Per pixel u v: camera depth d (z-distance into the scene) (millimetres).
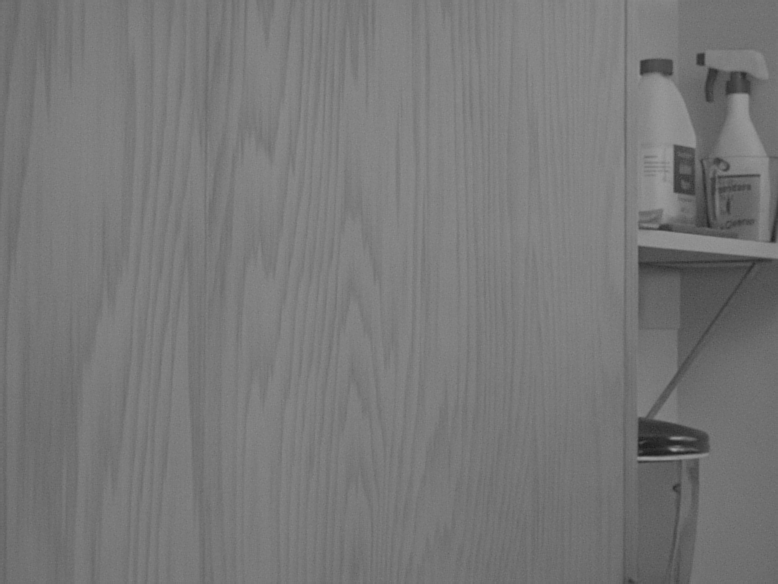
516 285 1202
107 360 871
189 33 916
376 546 1075
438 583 1126
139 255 888
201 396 920
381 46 1083
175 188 907
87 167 862
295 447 1015
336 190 1047
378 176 1079
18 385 829
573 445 1259
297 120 1019
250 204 986
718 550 2759
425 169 1119
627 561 1322
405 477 1099
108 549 870
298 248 1018
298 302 1018
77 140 858
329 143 1042
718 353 2765
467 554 1152
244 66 983
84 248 860
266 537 994
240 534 977
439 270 1130
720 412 2762
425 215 1118
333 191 1044
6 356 824
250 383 984
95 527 864
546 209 1233
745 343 2743
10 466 825
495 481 1179
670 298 2740
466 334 1153
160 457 898
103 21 871
